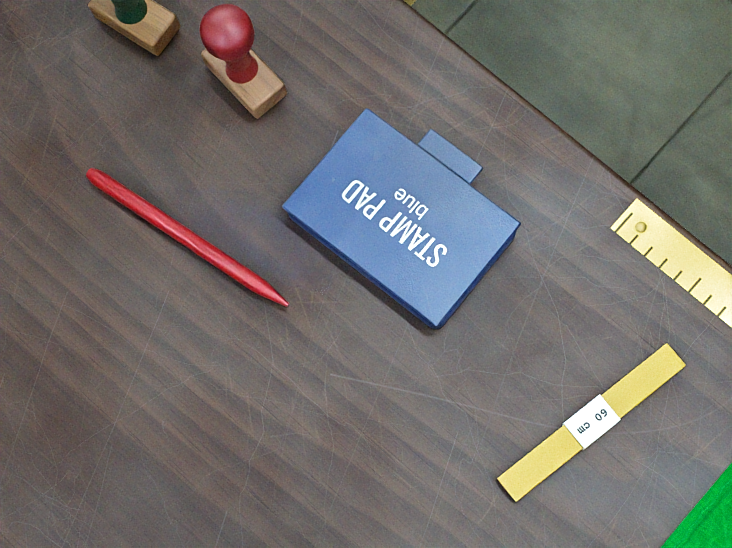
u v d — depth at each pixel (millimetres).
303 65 669
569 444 614
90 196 657
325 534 614
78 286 646
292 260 645
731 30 1654
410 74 665
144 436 628
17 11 682
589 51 1654
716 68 1643
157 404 631
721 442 617
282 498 618
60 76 672
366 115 643
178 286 644
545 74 1650
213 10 604
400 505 616
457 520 613
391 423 625
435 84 663
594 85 1644
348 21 673
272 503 618
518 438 621
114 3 642
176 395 632
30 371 637
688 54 1649
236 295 642
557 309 634
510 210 647
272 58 670
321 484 619
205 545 615
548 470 611
